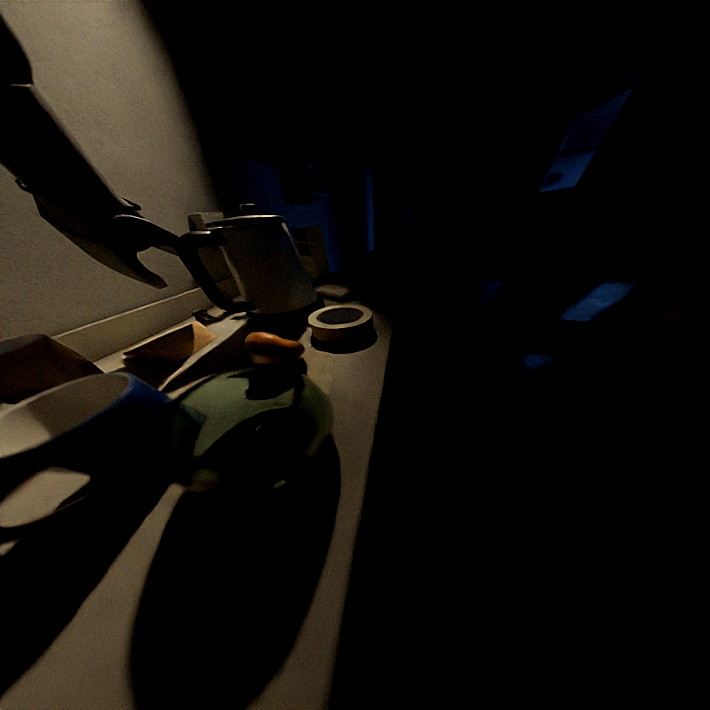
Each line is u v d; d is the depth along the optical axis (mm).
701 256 1173
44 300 293
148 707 79
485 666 445
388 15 1799
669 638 451
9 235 262
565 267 2083
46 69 274
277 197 765
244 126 588
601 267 1768
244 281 336
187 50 430
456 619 500
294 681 81
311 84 901
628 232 1582
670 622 467
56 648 94
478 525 644
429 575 565
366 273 634
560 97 2369
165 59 396
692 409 699
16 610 105
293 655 86
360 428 177
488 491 718
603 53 1927
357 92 1509
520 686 423
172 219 438
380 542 633
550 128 2555
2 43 131
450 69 2385
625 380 836
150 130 386
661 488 676
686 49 1302
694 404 714
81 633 97
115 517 137
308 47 848
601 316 503
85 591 109
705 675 413
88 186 187
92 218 196
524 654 452
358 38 1401
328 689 79
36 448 99
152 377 281
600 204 1775
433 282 2984
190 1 425
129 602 104
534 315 543
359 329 295
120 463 132
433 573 568
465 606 515
